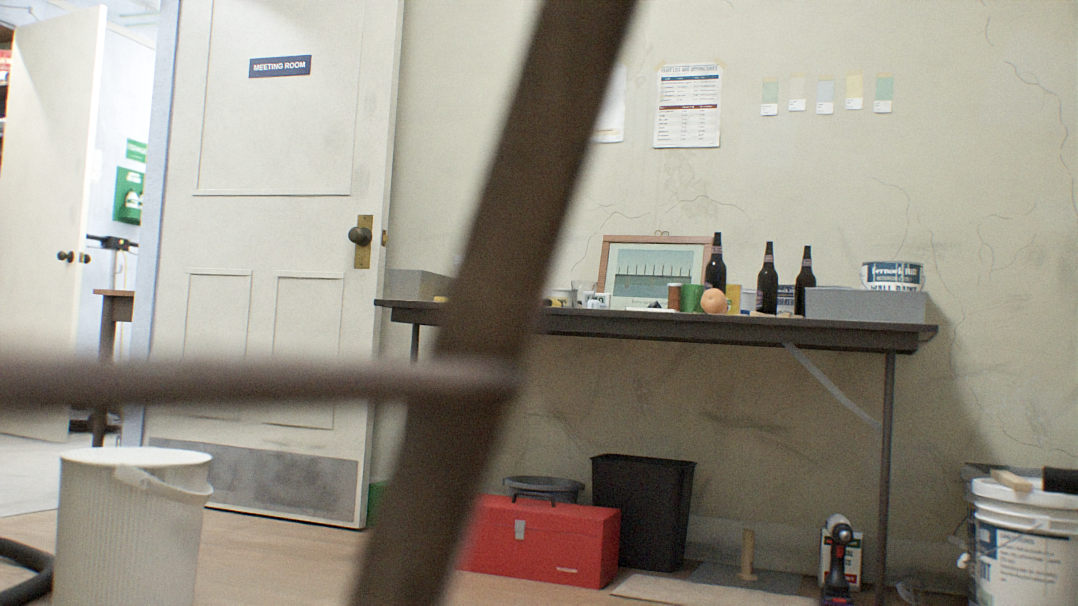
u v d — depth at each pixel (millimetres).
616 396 3150
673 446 3075
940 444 2813
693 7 3163
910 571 2799
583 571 2560
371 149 3207
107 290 3867
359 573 642
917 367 2850
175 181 3505
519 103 616
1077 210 2740
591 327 2581
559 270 3250
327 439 3182
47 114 5232
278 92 3366
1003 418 2763
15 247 5299
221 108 3453
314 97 3308
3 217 5396
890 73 2938
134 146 6391
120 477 1943
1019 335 2765
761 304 2753
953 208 2850
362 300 3174
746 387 3012
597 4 601
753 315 2436
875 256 2913
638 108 3200
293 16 3368
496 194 619
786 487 2949
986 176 2827
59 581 1983
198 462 2059
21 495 3392
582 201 3241
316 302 3240
